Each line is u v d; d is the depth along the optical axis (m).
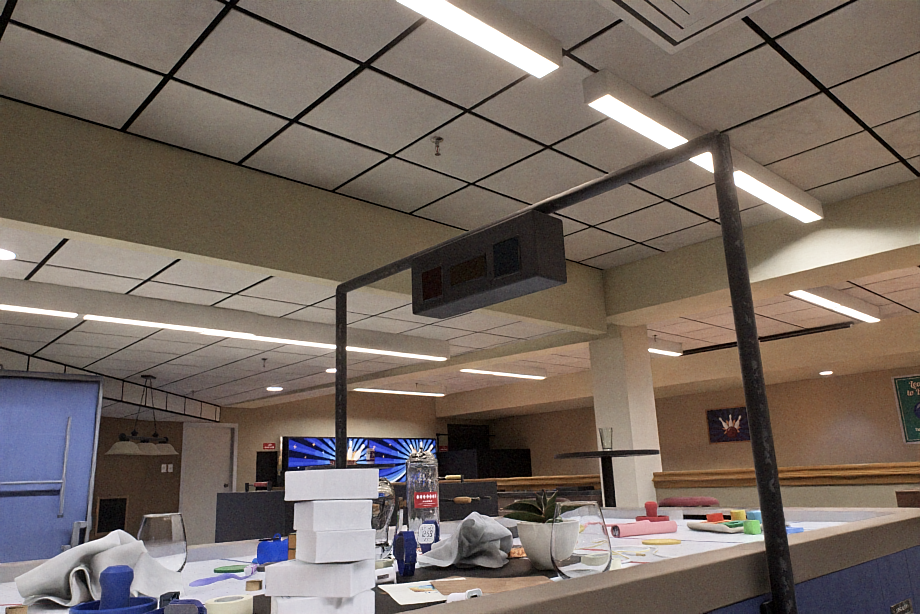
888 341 8.612
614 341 6.409
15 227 3.131
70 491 5.021
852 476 5.049
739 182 4.054
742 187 4.128
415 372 8.228
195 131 3.467
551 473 14.214
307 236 4.083
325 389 9.615
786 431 10.891
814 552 1.151
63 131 3.266
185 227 3.581
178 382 8.865
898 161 4.152
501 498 7.016
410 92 3.196
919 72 3.199
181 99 3.178
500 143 3.718
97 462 9.692
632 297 5.857
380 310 5.573
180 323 5.044
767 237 5.066
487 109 3.370
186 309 5.096
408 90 3.179
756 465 1.045
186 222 3.590
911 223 4.389
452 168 3.993
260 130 3.482
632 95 3.190
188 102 3.205
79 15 2.593
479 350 7.489
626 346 6.369
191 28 2.691
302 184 4.134
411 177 4.090
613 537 1.661
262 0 2.553
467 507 3.966
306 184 4.141
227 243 3.724
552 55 2.797
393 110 3.344
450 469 14.120
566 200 1.396
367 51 2.881
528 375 11.237
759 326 8.829
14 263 4.102
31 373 4.943
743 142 3.818
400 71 3.028
